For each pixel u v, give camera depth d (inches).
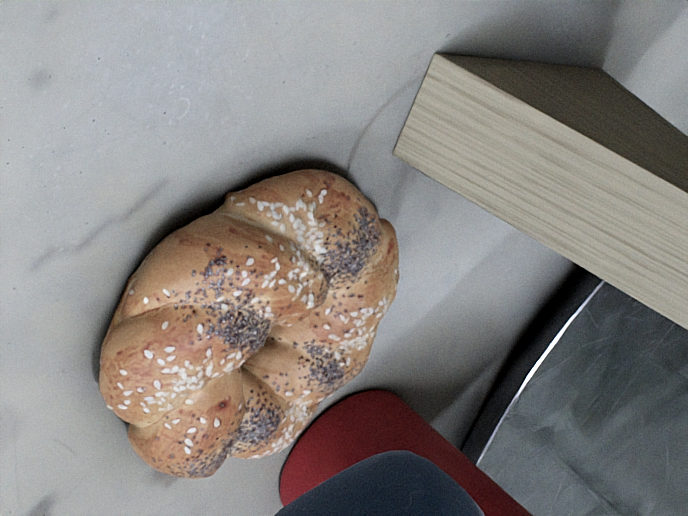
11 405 15.92
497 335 21.31
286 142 16.42
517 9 17.69
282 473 19.68
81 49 13.99
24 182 14.41
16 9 13.30
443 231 19.14
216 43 15.00
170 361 15.64
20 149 14.16
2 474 16.40
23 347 15.57
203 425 16.32
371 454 19.02
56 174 14.61
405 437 19.21
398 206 18.28
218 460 17.05
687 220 16.01
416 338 20.06
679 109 21.14
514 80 17.36
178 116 15.21
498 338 21.37
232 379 16.40
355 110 16.85
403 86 17.15
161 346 15.58
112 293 15.97
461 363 21.10
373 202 17.93
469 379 21.47
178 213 15.95
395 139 17.56
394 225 18.43
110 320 16.17
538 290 21.35
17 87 13.76
